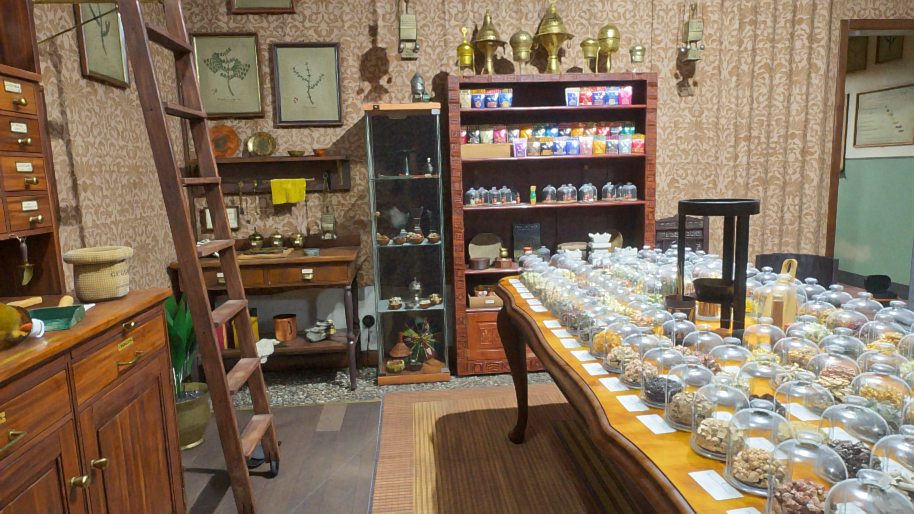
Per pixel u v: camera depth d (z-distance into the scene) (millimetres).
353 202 3591
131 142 2798
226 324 3306
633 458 962
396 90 3524
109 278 1661
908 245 5000
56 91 2211
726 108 3663
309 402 3173
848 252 5693
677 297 1505
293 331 3430
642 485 900
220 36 3367
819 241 3917
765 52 3637
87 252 1625
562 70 3591
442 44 3509
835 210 3889
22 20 1677
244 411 3073
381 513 2102
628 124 3507
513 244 3674
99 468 1403
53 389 1272
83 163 2377
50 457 1251
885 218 5230
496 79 3246
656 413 1103
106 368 1492
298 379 3545
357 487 2291
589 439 2615
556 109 3308
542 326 1738
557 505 2117
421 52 3505
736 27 3563
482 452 2534
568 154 3395
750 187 3801
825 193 3871
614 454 998
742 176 3750
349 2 3426
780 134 3736
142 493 1662
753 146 3757
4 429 1117
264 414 2344
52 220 1766
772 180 3799
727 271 1630
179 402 2653
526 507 2111
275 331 3412
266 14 3383
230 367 3669
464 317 3433
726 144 3688
